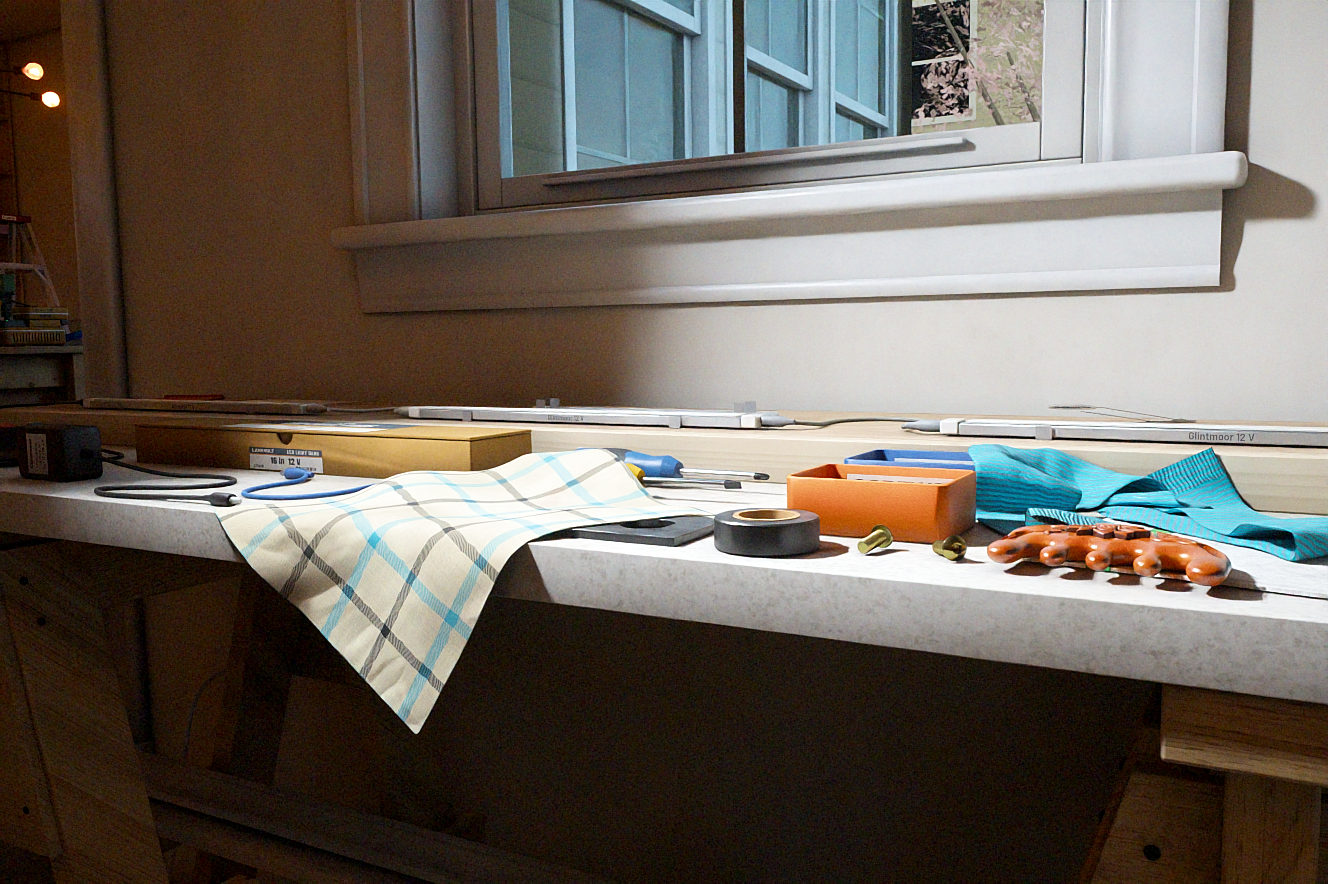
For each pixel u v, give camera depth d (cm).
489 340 145.4
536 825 149.3
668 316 131.7
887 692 122.5
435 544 67.9
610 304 134.6
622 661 139.7
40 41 787.3
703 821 136.0
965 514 65.5
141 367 181.7
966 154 120.8
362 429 99.7
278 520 74.9
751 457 89.8
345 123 154.4
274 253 163.8
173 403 133.3
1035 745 114.9
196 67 168.4
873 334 119.4
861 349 120.2
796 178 130.8
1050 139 116.4
